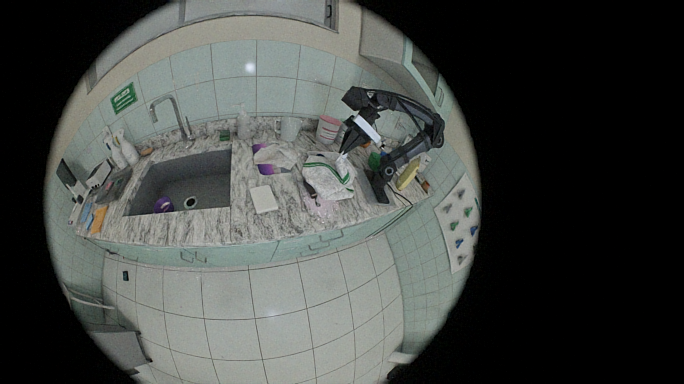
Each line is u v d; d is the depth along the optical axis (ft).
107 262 2.716
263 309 2.853
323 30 0.633
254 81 1.492
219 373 1.362
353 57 0.949
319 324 2.482
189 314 2.546
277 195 1.346
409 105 0.449
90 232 0.846
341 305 2.751
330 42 0.817
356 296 2.839
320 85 1.552
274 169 1.551
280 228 1.141
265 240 1.132
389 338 1.324
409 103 0.433
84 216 0.949
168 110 1.538
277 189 1.391
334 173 1.319
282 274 3.452
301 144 1.949
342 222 1.175
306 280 3.325
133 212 1.372
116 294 2.085
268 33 0.803
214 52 0.967
